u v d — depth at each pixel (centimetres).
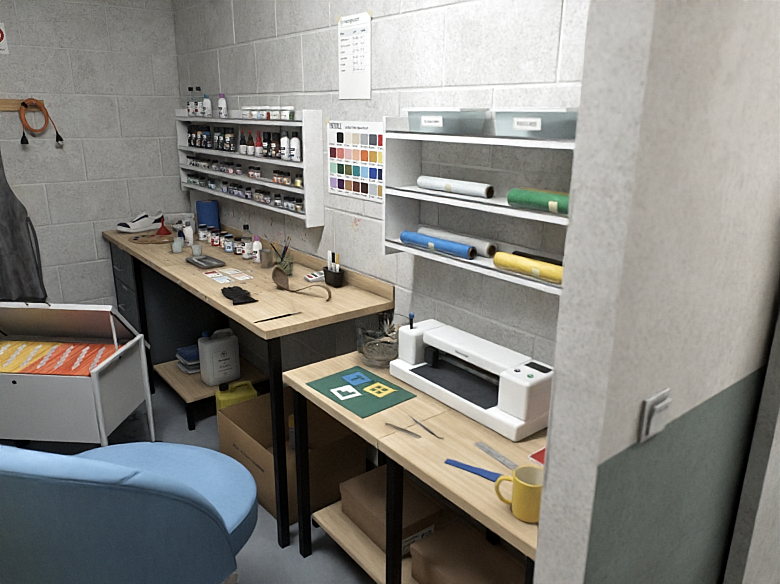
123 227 349.5
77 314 258.7
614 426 96.7
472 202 167.9
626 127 82.5
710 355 114.5
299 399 203.5
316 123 248.2
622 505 105.6
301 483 212.8
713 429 124.6
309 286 233.4
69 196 344.6
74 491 116.5
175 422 317.9
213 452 185.7
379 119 219.6
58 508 117.9
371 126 223.5
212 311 364.4
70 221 347.9
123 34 342.6
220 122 330.3
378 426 168.2
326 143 250.2
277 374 207.0
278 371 206.9
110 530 122.9
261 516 244.9
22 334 281.8
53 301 352.2
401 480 166.5
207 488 165.0
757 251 116.9
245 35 289.9
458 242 187.1
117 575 128.5
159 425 314.8
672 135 86.7
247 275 264.1
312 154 250.5
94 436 241.5
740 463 140.6
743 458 141.2
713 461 129.0
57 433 242.5
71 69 331.1
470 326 200.4
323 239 265.5
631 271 88.6
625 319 90.8
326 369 205.0
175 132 372.9
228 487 166.4
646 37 78.2
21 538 122.1
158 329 346.1
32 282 334.5
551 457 103.6
